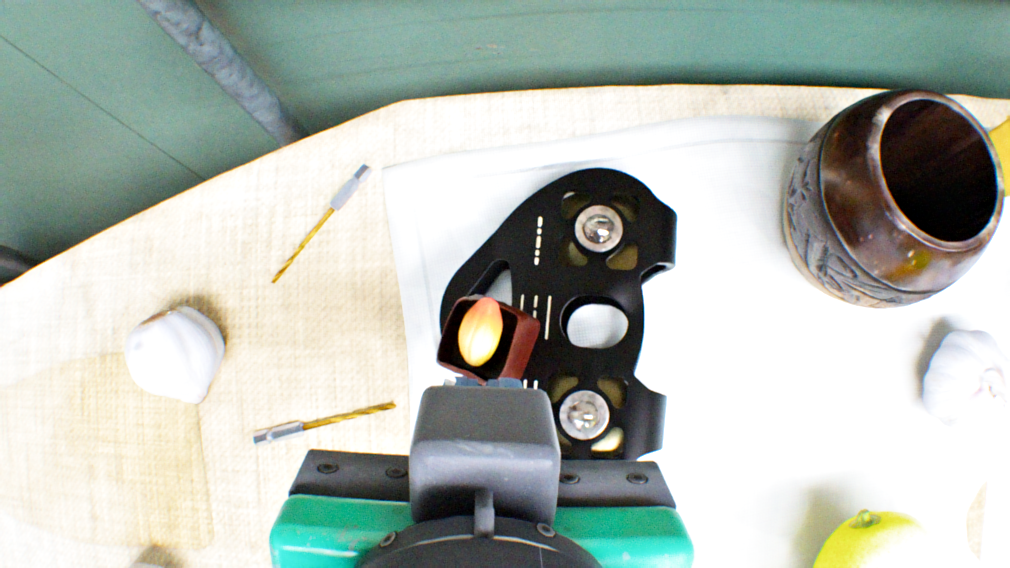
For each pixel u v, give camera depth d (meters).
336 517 0.118
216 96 0.597
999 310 0.313
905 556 0.235
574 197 0.305
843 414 0.311
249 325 0.335
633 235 0.291
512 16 0.510
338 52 0.546
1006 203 0.322
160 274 0.343
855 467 0.307
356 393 0.327
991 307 0.314
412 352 0.327
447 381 0.141
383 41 0.535
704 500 0.309
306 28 0.501
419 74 0.600
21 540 0.322
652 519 0.123
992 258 0.318
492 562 0.092
